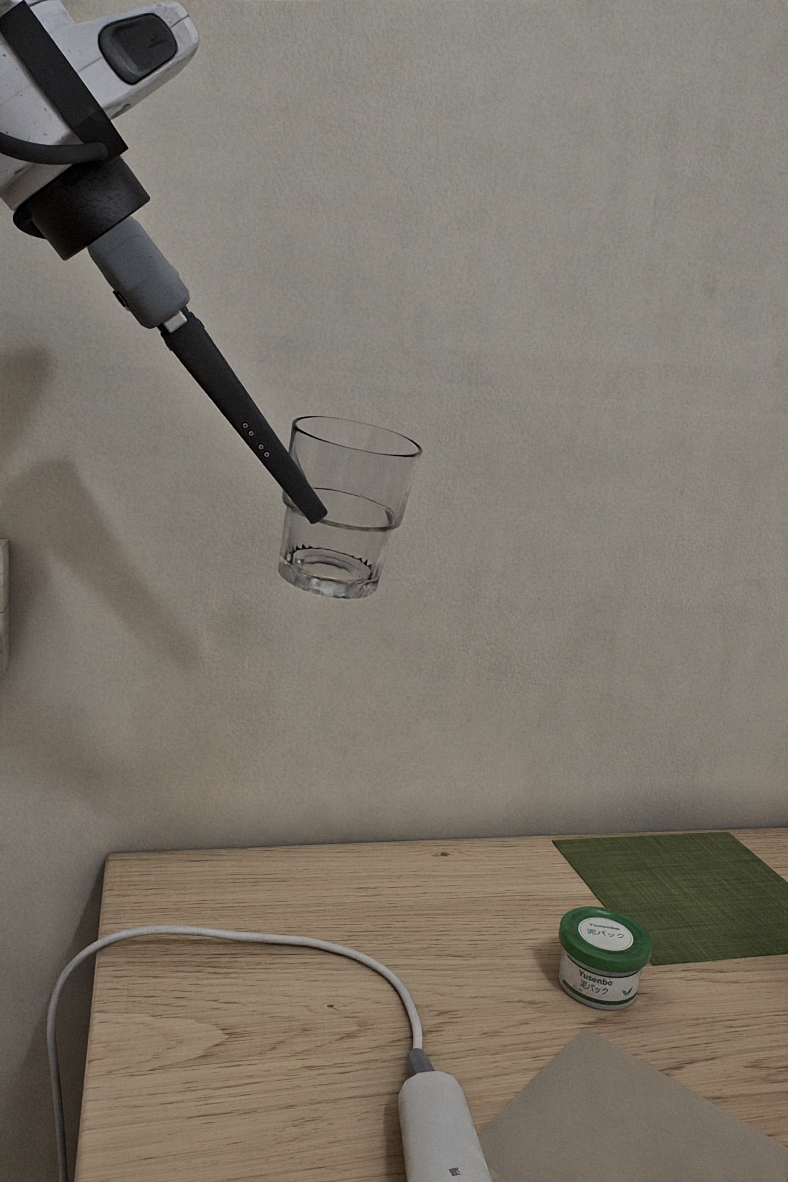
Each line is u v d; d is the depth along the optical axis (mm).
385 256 678
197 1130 495
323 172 654
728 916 735
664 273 731
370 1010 594
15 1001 760
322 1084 533
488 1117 522
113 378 656
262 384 681
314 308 676
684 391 761
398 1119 514
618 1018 610
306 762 766
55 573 681
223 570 709
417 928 682
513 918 705
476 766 805
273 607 726
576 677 806
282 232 657
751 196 732
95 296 640
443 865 768
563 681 804
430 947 662
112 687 712
